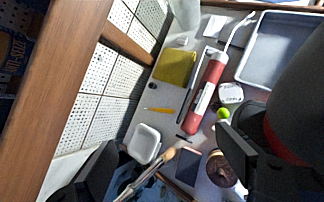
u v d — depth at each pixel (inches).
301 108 2.58
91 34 6.69
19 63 6.67
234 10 18.00
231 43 17.60
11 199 6.41
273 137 3.93
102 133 20.45
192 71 19.31
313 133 2.45
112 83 18.31
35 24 9.07
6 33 6.21
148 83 22.18
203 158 17.16
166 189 38.73
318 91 2.23
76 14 5.82
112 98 19.43
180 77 19.26
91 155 3.51
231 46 17.20
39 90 5.71
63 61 6.08
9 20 8.64
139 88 24.42
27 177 6.66
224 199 15.12
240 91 15.36
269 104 3.80
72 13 5.68
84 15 6.10
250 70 16.14
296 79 2.69
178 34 21.06
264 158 2.29
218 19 18.42
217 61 15.97
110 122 21.08
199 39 19.51
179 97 19.61
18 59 6.57
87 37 6.58
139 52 18.95
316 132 2.39
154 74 21.24
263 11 15.34
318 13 13.98
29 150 6.27
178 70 19.62
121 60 18.13
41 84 5.69
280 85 3.27
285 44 15.05
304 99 2.49
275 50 15.37
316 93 2.26
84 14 6.08
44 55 5.41
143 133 17.81
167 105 20.23
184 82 19.06
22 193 6.75
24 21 9.22
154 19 20.75
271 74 15.22
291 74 2.88
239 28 17.44
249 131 4.74
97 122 18.69
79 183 2.54
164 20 23.08
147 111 21.55
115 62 17.46
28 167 6.52
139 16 17.91
